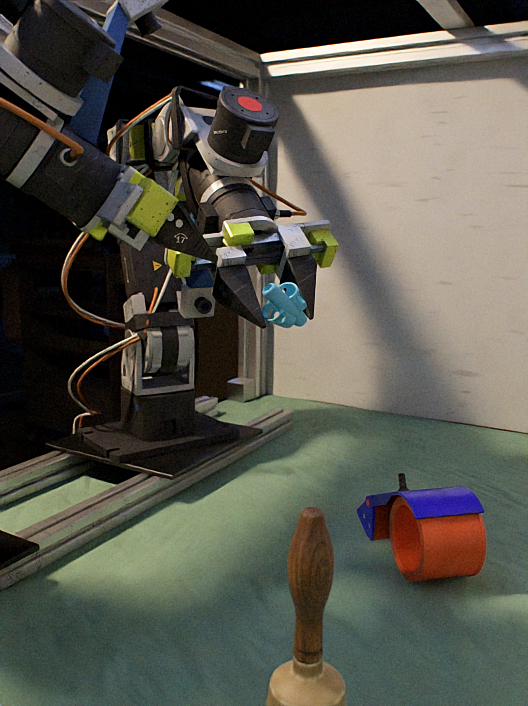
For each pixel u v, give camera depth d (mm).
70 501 740
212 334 4108
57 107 409
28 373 3418
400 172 1044
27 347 3386
